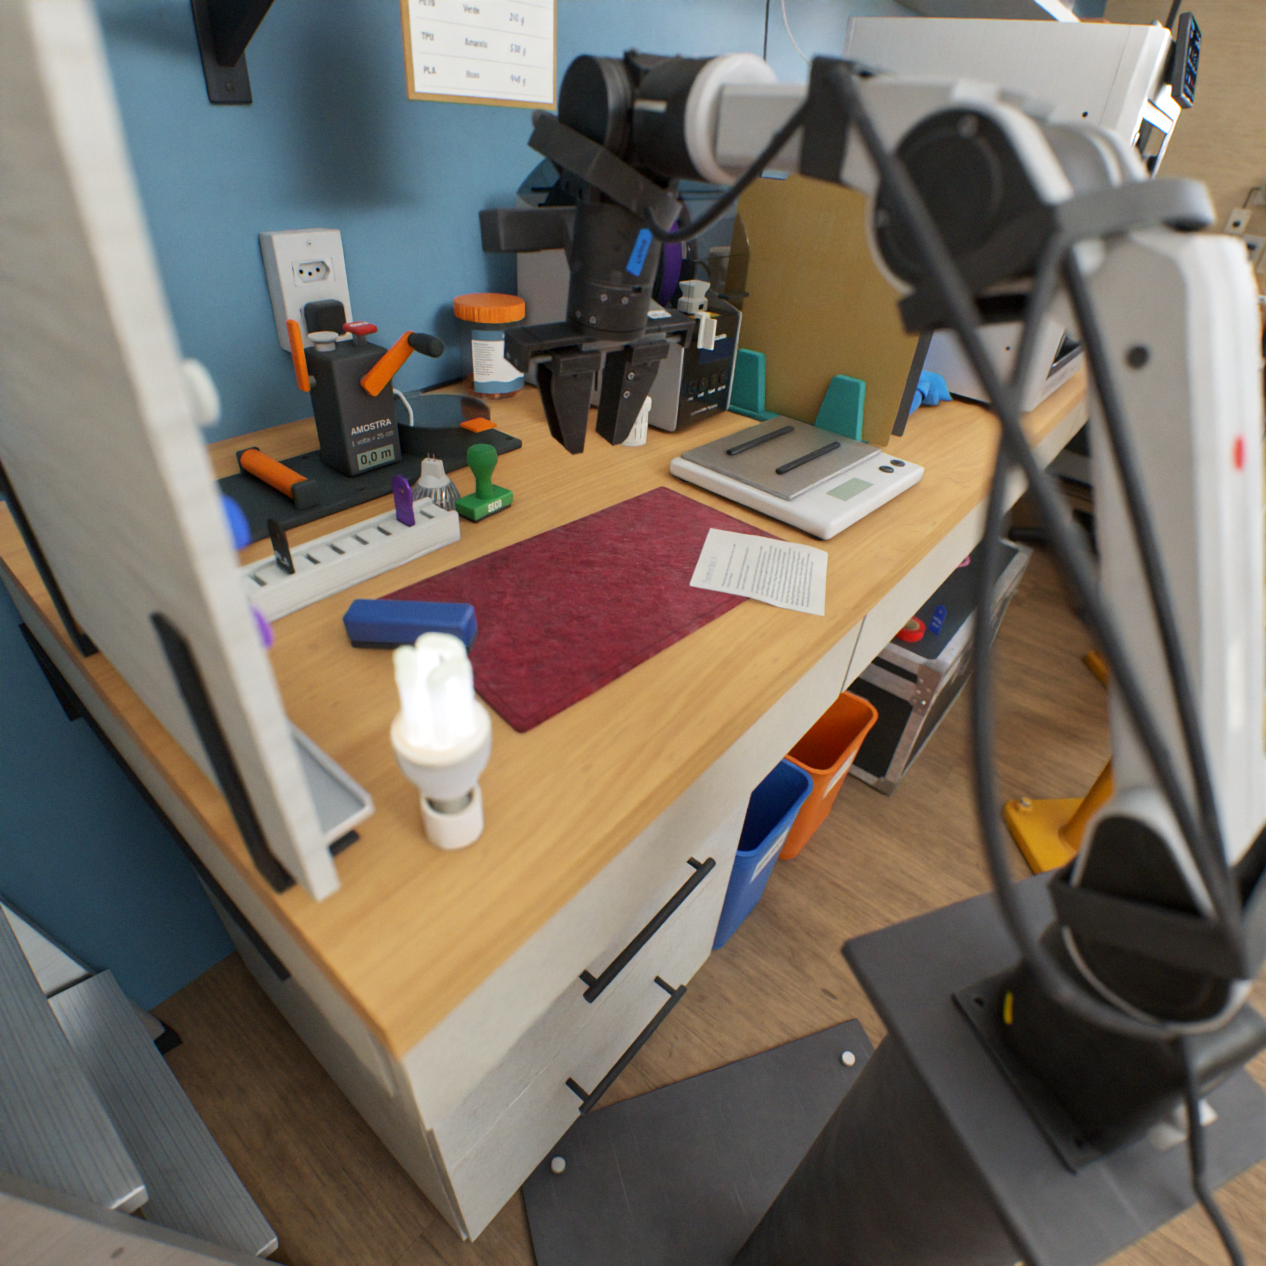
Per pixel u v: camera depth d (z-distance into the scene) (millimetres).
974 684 174
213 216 649
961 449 863
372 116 721
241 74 608
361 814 317
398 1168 860
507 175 878
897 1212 399
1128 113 761
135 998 959
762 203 805
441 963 302
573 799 382
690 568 578
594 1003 723
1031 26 777
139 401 165
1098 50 749
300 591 499
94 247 144
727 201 319
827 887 1242
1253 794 254
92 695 491
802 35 1199
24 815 741
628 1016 852
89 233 143
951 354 997
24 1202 348
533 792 384
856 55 906
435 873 339
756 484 669
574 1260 787
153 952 953
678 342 540
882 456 764
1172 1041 264
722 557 595
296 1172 846
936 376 965
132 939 917
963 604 1421
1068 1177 294
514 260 944
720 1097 943
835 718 1294
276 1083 927
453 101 542
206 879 459
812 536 647
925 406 997
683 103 336
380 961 301
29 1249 363
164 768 383
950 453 849
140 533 219
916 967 374
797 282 816
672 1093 944
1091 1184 292
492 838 357
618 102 369
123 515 225
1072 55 766
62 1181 441
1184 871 232
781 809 1113
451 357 934
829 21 1240
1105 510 239
